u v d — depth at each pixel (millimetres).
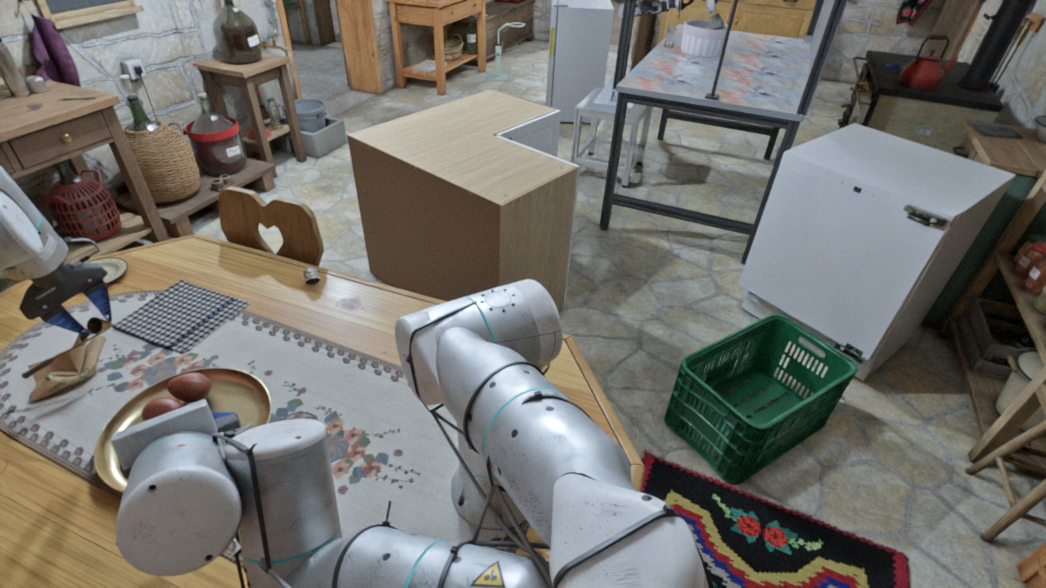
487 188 1962
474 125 2440
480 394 548
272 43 3611
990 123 2397
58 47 2525
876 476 1896
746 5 5217
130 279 1419
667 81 2730
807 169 2001
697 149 4130
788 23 5162
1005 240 2159
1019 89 3089
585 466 431
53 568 835
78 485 948
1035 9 3169
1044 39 2960
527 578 439
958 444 2013
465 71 5562
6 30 2396
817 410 1914
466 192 1959
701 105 2554
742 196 3541
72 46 2647
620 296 2669
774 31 5244
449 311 679
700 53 3111
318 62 5689
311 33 6204
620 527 366
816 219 2041
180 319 1291
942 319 2498
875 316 1993
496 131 2391
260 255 1524
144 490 465
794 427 1889
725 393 2165
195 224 3094
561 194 2121
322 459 570
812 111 4893
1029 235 2172
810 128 4552
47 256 880
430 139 2302
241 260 1499
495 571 448
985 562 1662
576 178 2153
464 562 465
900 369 2319
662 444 1982
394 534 526
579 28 4032
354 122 4382
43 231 868
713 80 2766
